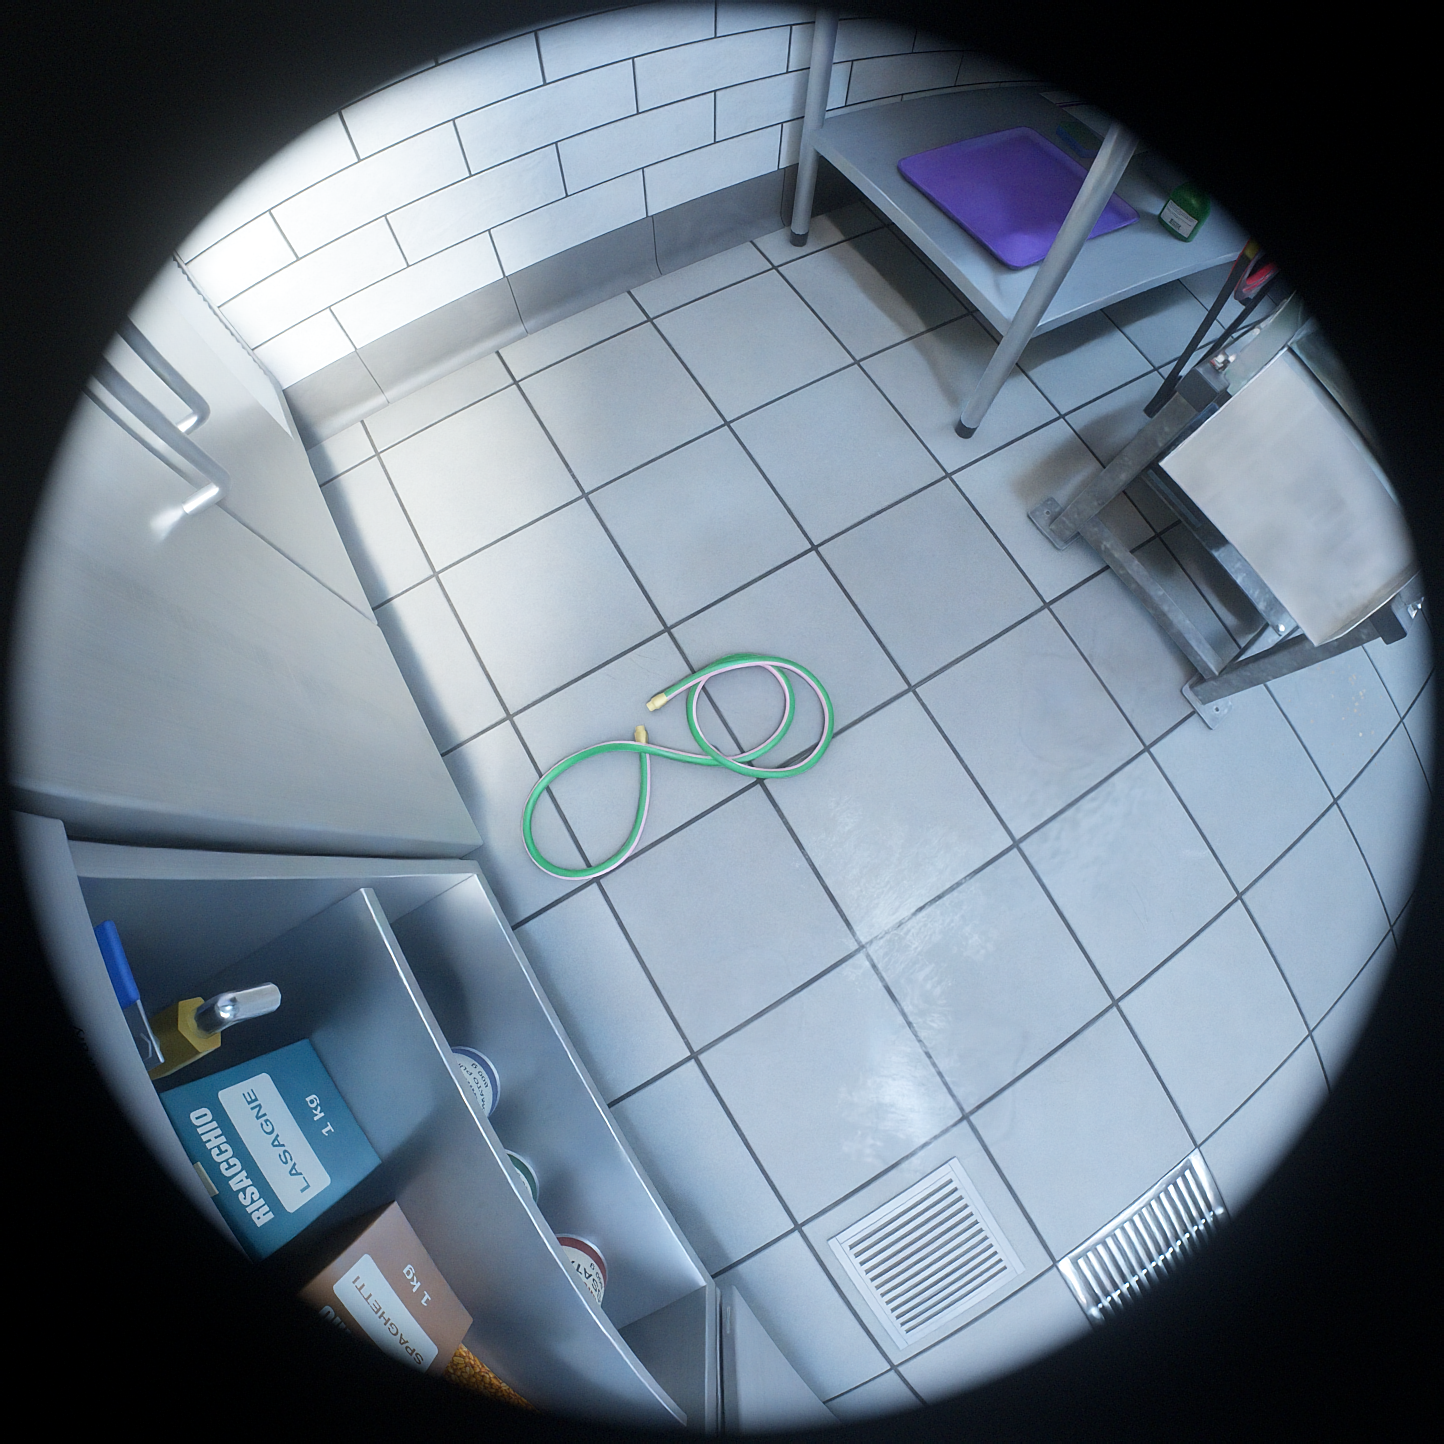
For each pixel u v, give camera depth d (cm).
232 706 41.2
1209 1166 85.2
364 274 91.8
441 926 76.4
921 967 93.0
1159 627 106.1
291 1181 38.7
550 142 88.3
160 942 37.8
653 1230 68.6
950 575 107.7
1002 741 101.1
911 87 107.2
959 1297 81.3
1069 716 102.2
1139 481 113.0
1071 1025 91.0
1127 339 121.5
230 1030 51.0
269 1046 50.9
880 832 97.5
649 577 106.9
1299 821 98.3
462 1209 48.2
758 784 99.1
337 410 111.6
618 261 116.6
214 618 44.2
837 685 102.9
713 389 115.9
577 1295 46.7
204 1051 28.4
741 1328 61.4
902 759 100.2
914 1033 90.9
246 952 51.8
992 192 96.2
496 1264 47.2
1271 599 99.0
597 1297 60.9
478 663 103.2
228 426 64.9
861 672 103.5
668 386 116.0
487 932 76.3
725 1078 89.1
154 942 37.1
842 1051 90.1
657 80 86.4
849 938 93.9
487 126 80.7
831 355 118.2
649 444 112.9
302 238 80.5
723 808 98.1
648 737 100.5
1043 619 106.1
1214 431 68.3
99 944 27.2
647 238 115.1
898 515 110.2
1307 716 102.8
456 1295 46.3
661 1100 88.2
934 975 92.7
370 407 114.2
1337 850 97.1
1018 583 107.5
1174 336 122.4
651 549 108.1
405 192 83.5
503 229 98.3
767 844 97.0
